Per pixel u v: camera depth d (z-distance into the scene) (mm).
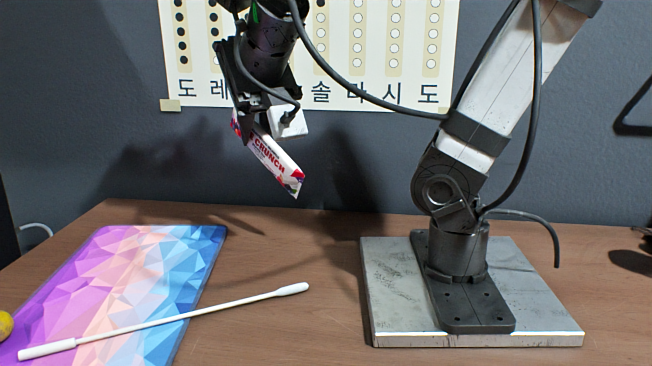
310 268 589
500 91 437
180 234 667
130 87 744
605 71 643
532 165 700
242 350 451
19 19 730
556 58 417
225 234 667
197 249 627
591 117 666
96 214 737
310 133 730
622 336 470
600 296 533
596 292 540
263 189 773
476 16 641
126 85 743
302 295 535
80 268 583
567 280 563
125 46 722
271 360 439
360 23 663
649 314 502
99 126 774
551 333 449
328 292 540
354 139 723
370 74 685
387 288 518
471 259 498
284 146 743
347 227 694
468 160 458
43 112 779
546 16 406
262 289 546
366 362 436
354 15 660
